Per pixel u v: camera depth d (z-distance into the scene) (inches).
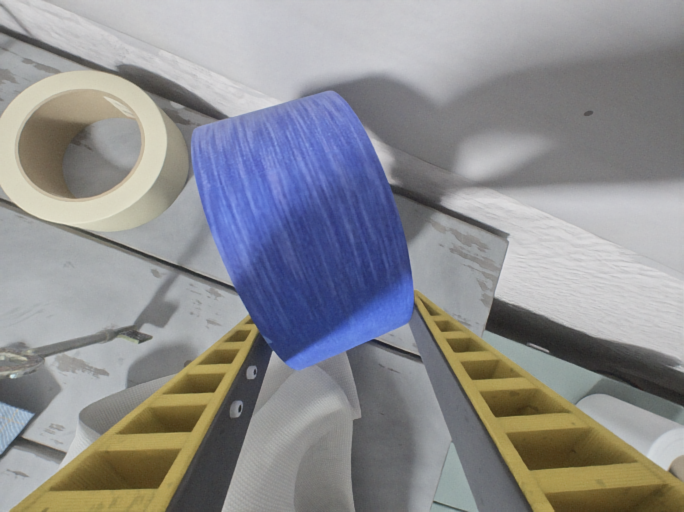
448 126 4.51
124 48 5.97
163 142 5.84
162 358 6.23
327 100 2.85
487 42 2.99
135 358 6.16
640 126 3.24
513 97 3.53
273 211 2.30
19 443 5.73
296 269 2.38
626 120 3.24
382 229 2.49
